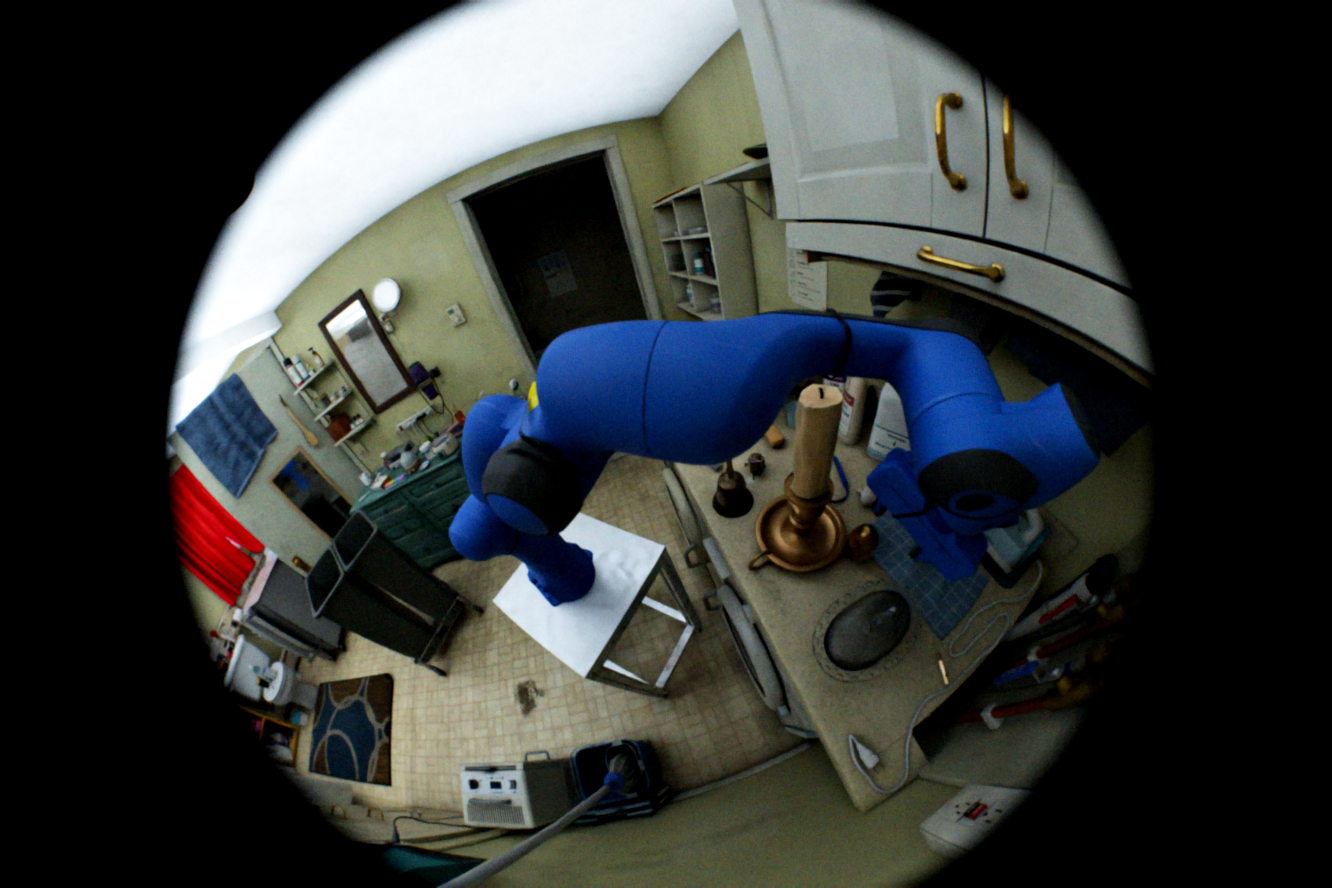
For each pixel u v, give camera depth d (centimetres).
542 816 50.3
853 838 15.7
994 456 13.2
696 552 111.5
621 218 140.2
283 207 30.1
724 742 90.0
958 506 17.0
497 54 29.6
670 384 17.9
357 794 57.2
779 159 36.6
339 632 141.3
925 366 19.3
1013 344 27.0
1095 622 10.6
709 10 27.3
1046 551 32.2
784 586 52.0
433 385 145.3
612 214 234.5
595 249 251.5
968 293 24.3
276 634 88.0
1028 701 12.8
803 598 49.3
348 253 89.3
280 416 100.6
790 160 34.8
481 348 154.8
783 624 46.8
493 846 34.6
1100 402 15.1
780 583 52.7
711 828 36.8
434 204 97.4
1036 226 10.5
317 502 126.8
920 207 21.6
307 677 114.6
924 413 18.7
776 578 53.7
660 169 123.7
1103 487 19.6
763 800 43.7
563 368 20.1
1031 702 12.3
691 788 77.5
